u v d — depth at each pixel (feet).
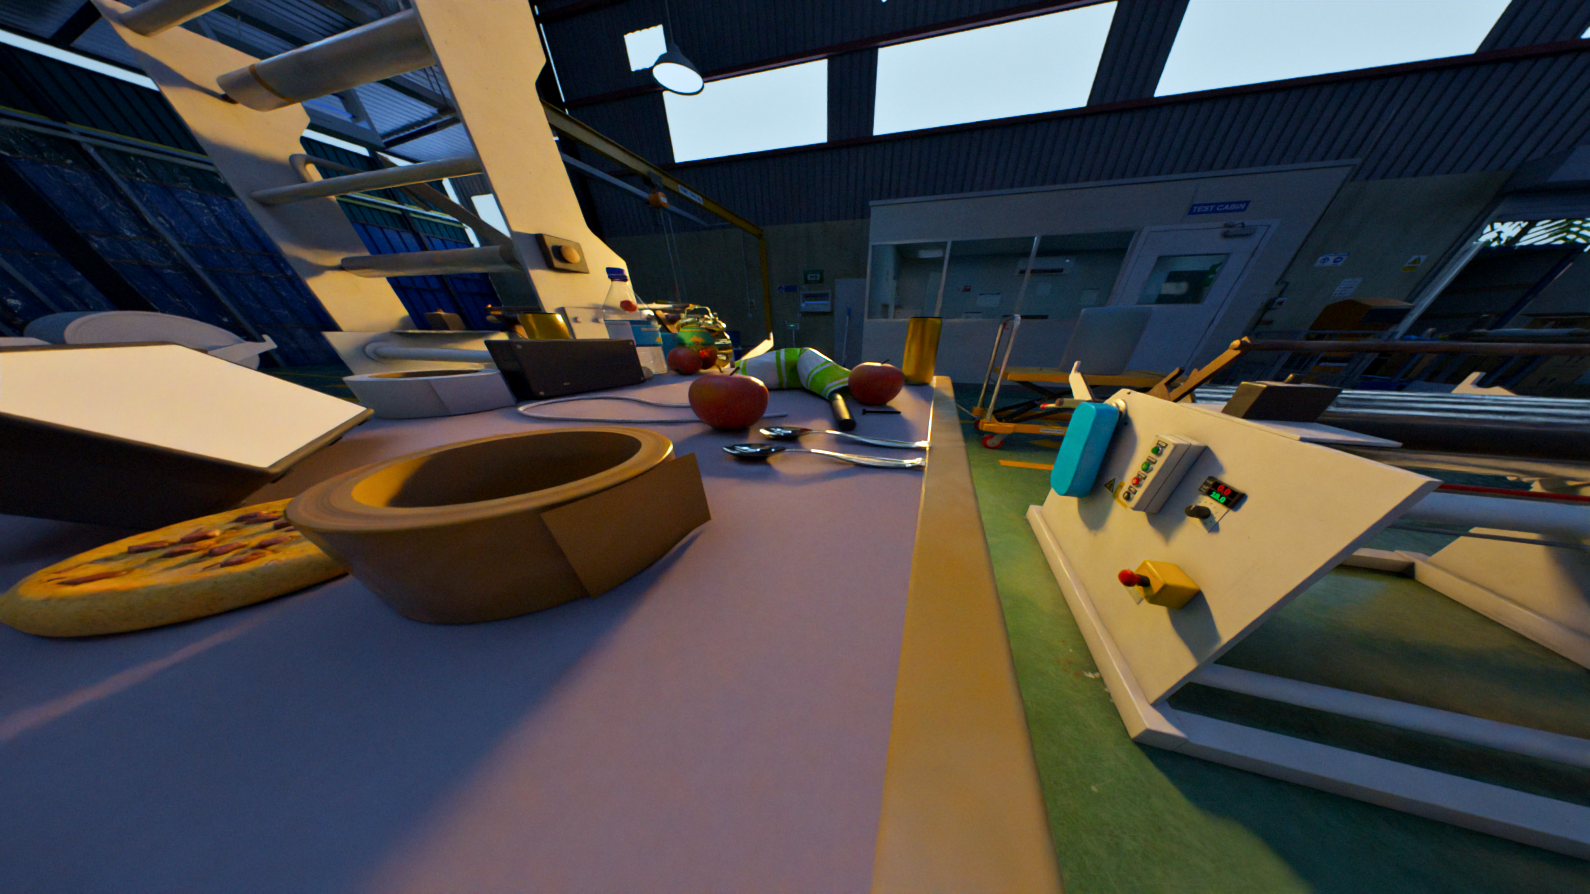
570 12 18.218
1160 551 2.120
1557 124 12.609
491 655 0.292
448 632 0.314
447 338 3.973
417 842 0.185
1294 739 1.846
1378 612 2.911
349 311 3.286
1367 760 1.757
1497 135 13.050
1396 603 3.013
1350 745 1.957
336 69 2.186
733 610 0.342
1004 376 6.445
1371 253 15.204
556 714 0.248
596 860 0.180
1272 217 9.596
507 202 2.185
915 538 0.465
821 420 1.091
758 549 0.439
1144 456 2.209
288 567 0.350
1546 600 2.667
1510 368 12.453
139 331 5.512
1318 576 1.325
